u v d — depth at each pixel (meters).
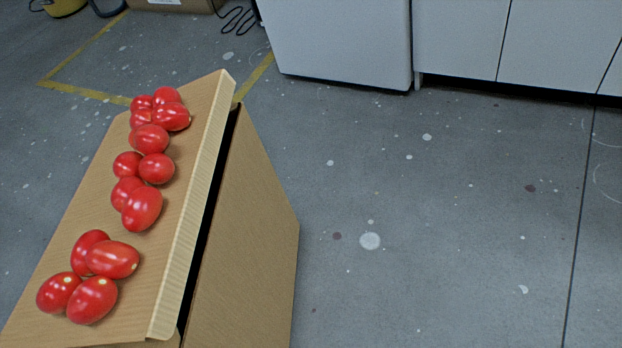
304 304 1.036
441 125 1.319
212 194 1.082
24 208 1.497
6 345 0.554
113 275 0.497
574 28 1.022
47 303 0.503
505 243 1.024
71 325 0.519
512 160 1.176
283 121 1.494
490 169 1.173
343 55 1.388
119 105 1.796
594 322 0.872
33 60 2.265
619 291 0.900
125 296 0.506
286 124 1.480
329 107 1.489
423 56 1.295
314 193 1.254
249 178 0.804
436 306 0.963
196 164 0.604
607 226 0.996
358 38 1.301
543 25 1.050
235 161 0.739
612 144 1.139
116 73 1.980
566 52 1.079
